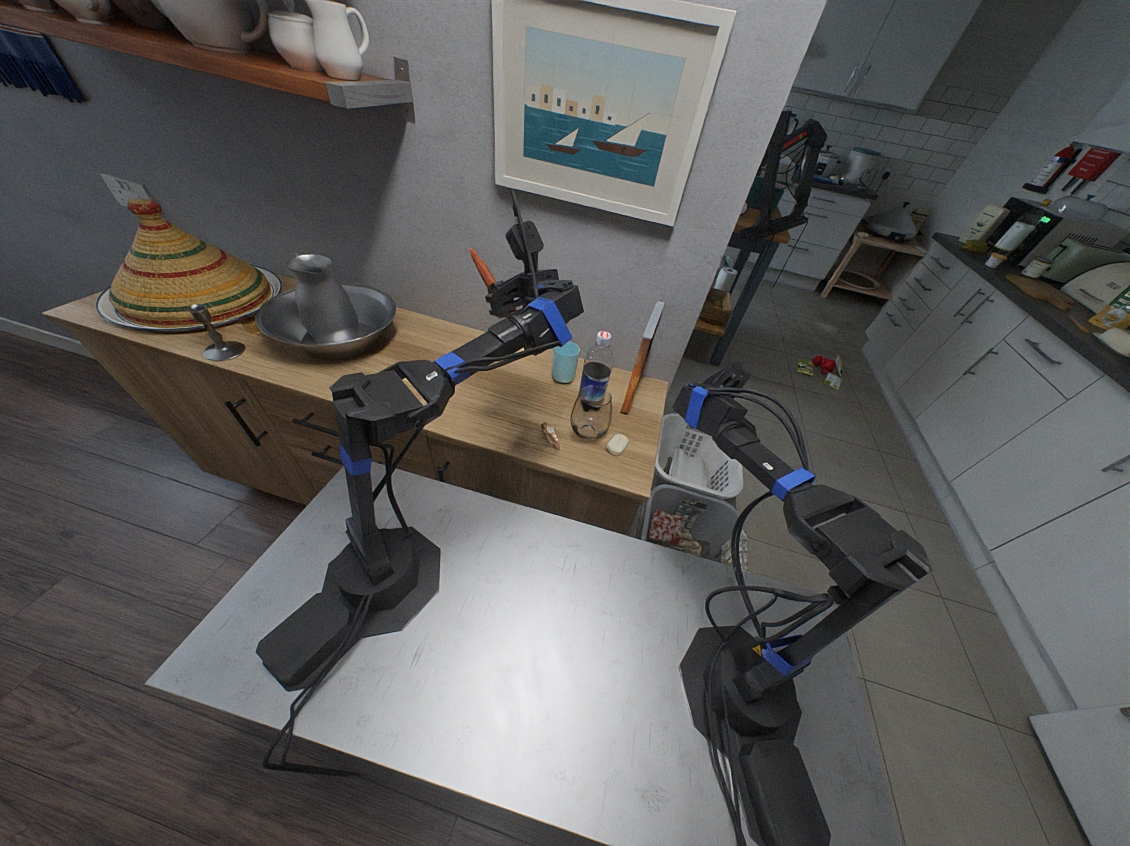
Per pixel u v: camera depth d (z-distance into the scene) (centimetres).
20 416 165.1
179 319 97.9
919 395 232.4
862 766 63.1
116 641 116.2
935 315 238.6
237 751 103.4
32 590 122.4
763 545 171.5
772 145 170.7
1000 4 281.7
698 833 54.9
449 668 64.4
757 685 55.4
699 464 184.2
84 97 101.9
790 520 45.0
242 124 95.6
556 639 69.8
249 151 99.8
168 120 100.0
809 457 216.6
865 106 332.0
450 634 68.0
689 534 152.3
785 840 51.8
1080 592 134.9
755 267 221.3
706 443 189.8
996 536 166.7
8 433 158.9
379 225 104.2
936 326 235.2
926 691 138.3
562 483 89.9
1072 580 137.9
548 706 62.7
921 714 132.9
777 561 166.8
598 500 90.8
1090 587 132.7
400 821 98.6
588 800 55.6
